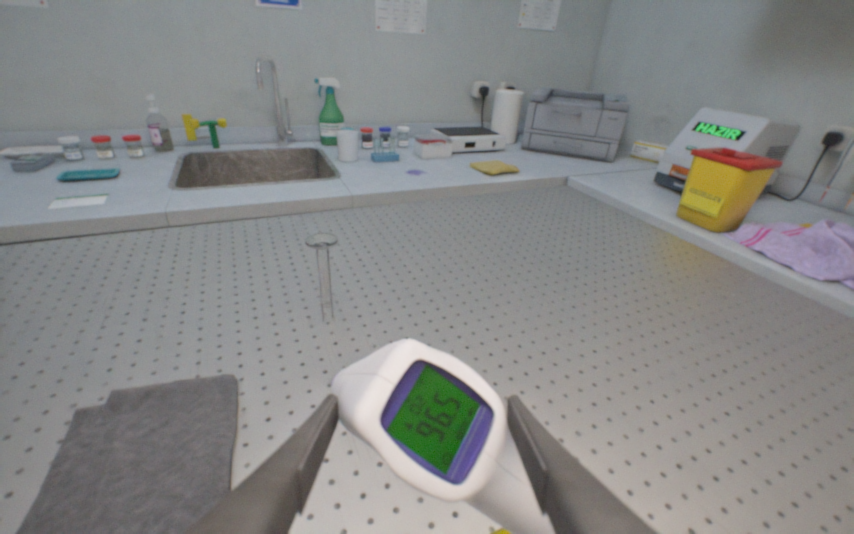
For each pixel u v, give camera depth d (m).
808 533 0.378
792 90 1.293
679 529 0.374
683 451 0.447
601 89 1.970
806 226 1.079
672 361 0.577
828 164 1.240
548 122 1.585
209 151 1.371
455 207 1.053
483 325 0.624
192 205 0.967
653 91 1.725
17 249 0.738
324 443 0.143
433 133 1.626
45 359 0.511
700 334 0.637
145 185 1.063
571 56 1.904
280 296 0.659
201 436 0.409
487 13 1.648
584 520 0.096
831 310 0.722
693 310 0.695
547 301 0.693
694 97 1.574
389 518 0.367
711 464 0.435
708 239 0.976
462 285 0.726
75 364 0.505
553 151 1.632
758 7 1.341
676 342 0.615
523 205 1.096
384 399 0.143
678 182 1.267
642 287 0.753
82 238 0.789
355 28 1.481
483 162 1.406
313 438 0.134
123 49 1.251
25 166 1.089
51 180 1.055
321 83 1.437
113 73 1.270
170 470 0.378
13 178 1.051
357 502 0.378
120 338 0.551
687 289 0.756
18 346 0.526
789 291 0.772
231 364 0.521
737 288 0.771
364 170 1.294
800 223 1.107
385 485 0.396
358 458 0.417
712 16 1.472
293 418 0.455
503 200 1.121
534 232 0.946
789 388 0.543
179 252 0.764
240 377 0.503
